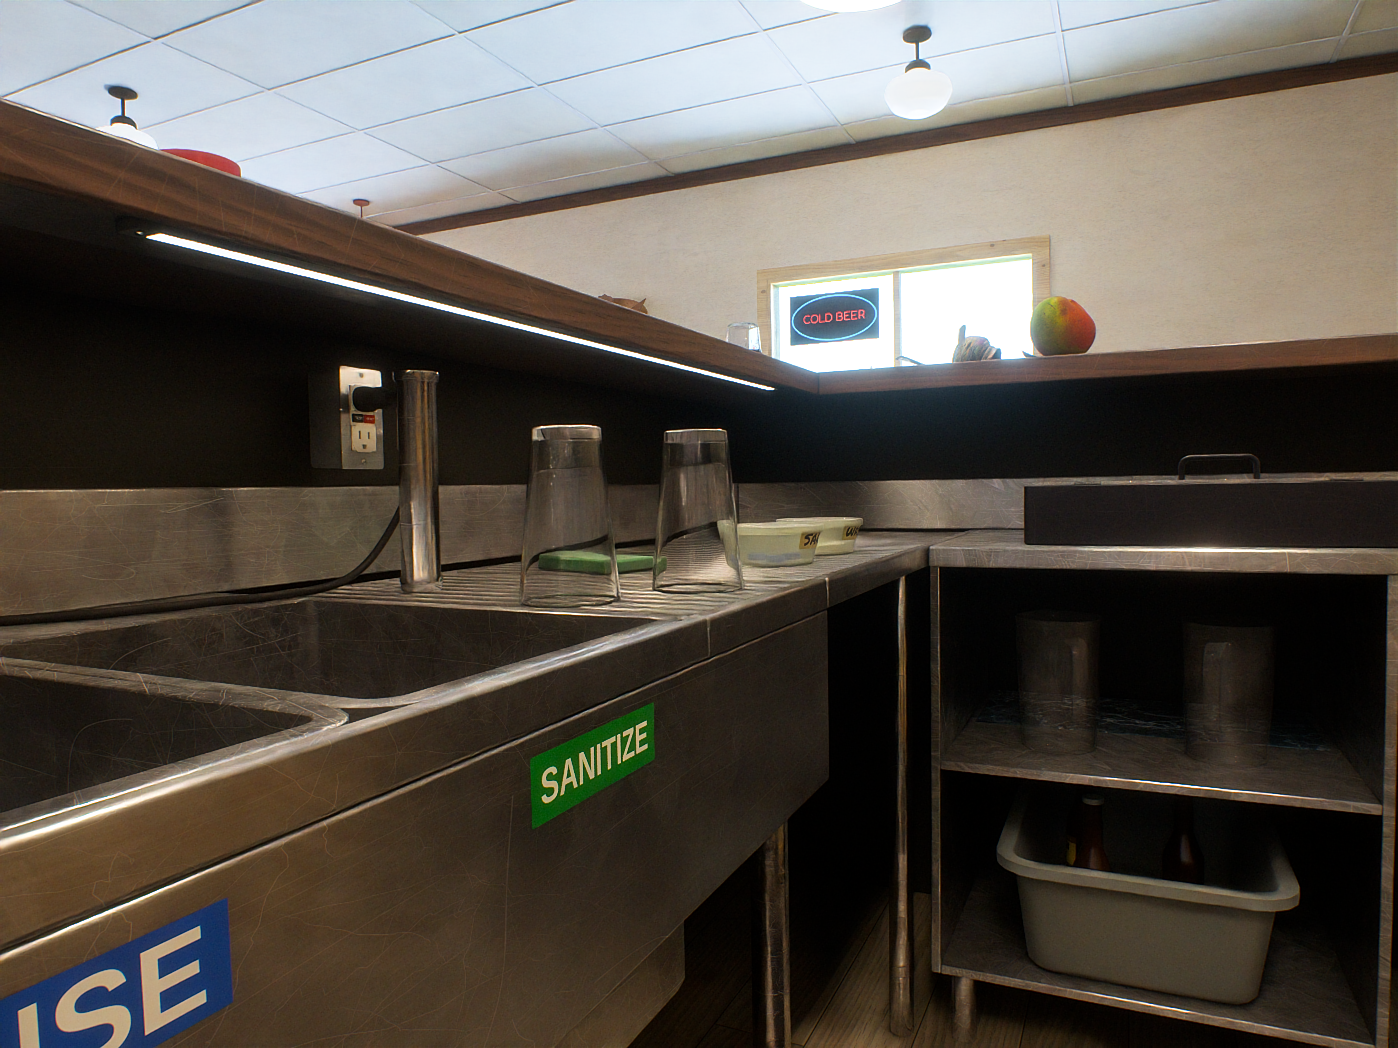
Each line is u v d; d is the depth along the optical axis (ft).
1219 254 15.453
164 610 2.366
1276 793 3.834
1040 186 16.621
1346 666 4.309
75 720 1.475
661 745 1.910
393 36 13.398
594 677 1.672
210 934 0.966
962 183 17.204
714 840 2.152
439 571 2.941
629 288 20.324
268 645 2.483
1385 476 4.950
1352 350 4.258
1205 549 3.878
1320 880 4.840
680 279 19.784
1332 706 4.603
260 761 1.030
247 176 19.150
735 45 13.914
